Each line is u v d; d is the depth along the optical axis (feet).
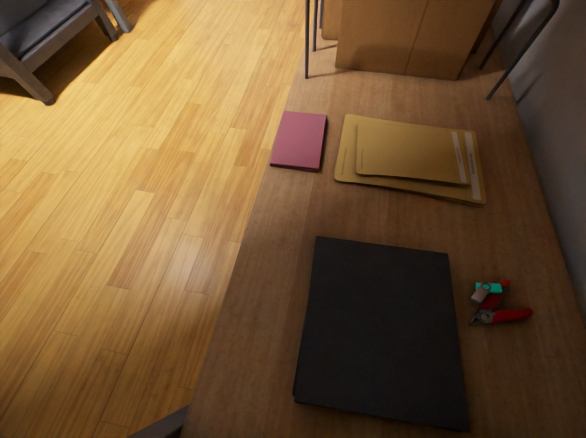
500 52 2.881
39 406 1.668
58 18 3.001
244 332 1.457
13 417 1.641
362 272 1.521
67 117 2.924
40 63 2.822
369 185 1.934
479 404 1.302
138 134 2.802
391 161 1.948
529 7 2.518
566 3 2.078
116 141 2.753
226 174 2.549
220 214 2.337
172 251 2.169
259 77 3.271
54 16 3.022
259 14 4.006
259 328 1.467
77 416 1.644
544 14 2.301
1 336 1.861
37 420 1.634
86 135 2.794
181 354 1.809
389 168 1.919
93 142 2.746
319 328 1.377
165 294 2.003
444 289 1.475
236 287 1.576
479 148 2.109
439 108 2.334
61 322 1.906
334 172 1.978
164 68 3.356
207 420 1.270
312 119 2.190
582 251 1.631
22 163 2.610
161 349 1.824
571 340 1.441
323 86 2.477
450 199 1.864
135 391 1.707
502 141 2.145
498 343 1.433
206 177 2.532
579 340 1.441
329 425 1.262
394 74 2.566
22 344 1.837
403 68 2.508
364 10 2.210
